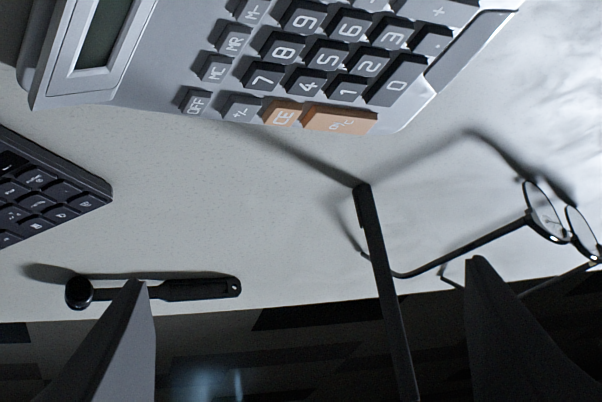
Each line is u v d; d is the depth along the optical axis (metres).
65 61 0.279
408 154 0.416
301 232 0.489
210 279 0.539
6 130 0.356
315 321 3.071
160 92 0.326
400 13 0.289
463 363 4.112
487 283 0.101
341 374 3.939
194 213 0.451
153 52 0.303
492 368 0.094
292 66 0.319
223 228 0.472
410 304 3.029
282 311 2.914
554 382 0.078
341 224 0.485
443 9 0.289
